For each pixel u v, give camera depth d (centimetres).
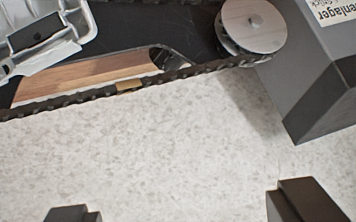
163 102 90.4
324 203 8.2
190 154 87.7
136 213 80.9
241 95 95.5
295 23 80.7
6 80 38.0
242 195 87.2
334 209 8.0
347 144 97.6
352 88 75.0
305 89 82.4
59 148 81.8
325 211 7.9
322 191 8.7
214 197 85.6
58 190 79.0
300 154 93.7
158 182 84.0
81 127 84.3
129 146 85.2
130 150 85.0
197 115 91.2
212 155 88.7
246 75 97.7
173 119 89.5
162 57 78.9
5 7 38.1
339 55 77.0
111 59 81.1
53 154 81.1
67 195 79.0
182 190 84.6
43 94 81.4
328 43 77.5
